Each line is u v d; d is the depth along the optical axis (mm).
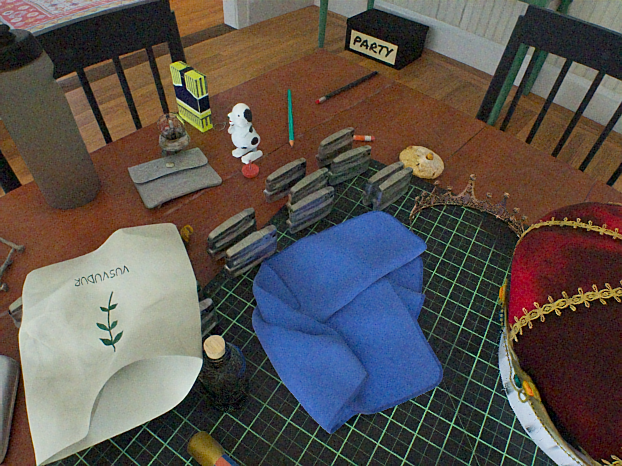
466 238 504
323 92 733
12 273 441
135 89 2141
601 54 727
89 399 309
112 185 545
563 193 577
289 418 351
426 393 371
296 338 370
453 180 583
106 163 576
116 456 322
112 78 2218
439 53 2613
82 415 298
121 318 366
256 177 568
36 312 352
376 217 512
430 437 344
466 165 608
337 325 410
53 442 283
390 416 356
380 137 646
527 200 562
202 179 543
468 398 369
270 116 672
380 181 514
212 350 286
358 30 2422
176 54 749
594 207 341
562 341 260
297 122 664
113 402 313
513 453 336
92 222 499
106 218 504
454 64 2514
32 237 478
